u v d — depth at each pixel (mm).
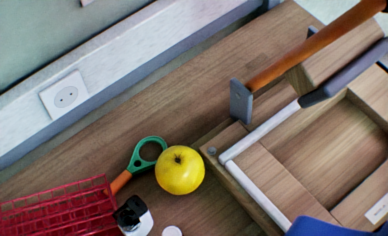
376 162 865
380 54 677
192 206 862
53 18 795
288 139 894
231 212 851
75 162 923
